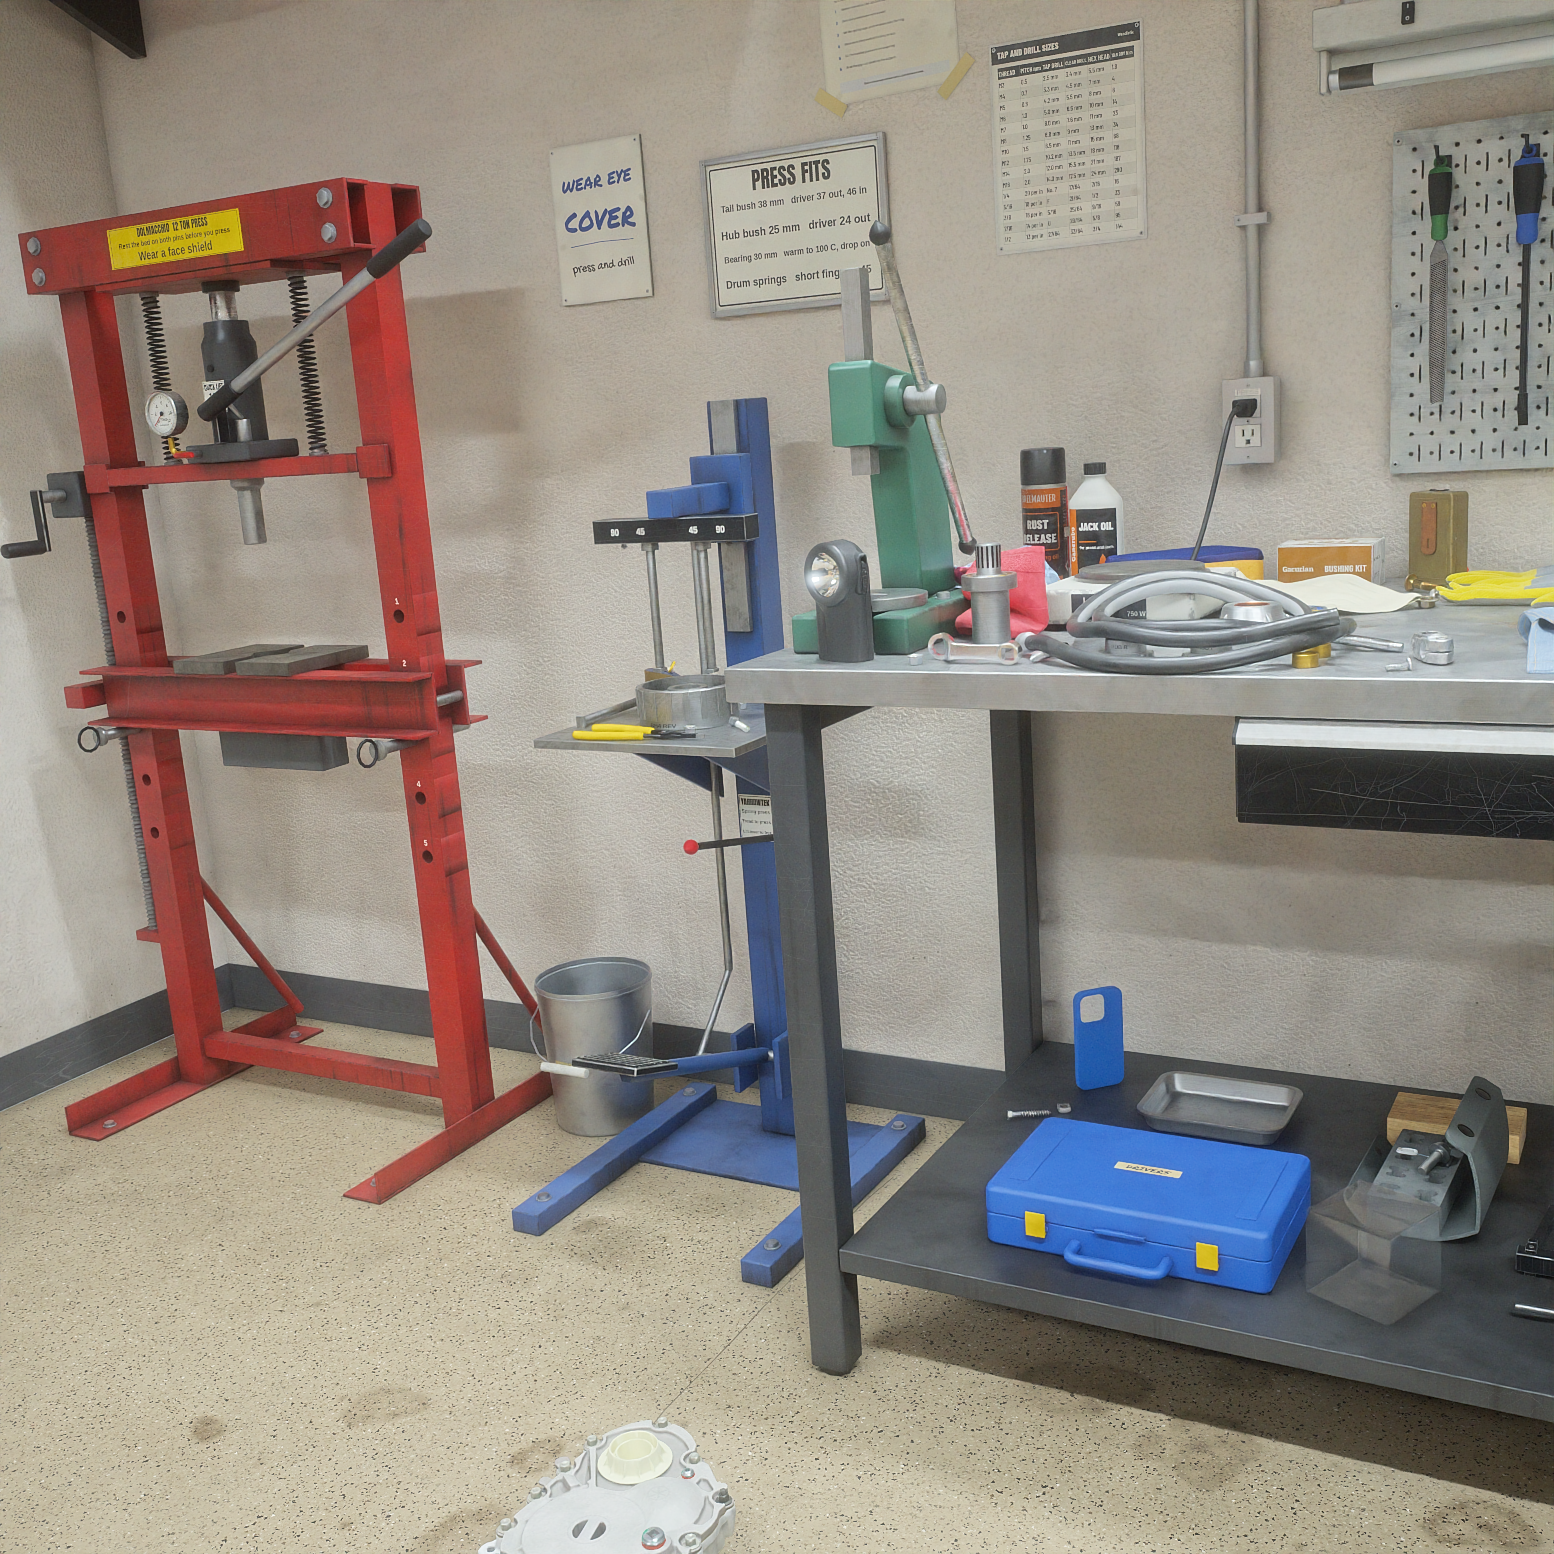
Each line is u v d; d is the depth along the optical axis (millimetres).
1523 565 2194
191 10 3074
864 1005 2844
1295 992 2472
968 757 2646
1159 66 2276
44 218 3138
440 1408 2082
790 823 1934
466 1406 2082
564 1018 2785
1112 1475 1862
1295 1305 1843
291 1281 2424
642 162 2688
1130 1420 1958
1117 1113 2360
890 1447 1940
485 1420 2050
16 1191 2789
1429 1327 1783
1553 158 2074
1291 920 2450
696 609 2588
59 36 3148
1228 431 2186
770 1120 2782
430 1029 3354
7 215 3070
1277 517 2332
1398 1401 1958
